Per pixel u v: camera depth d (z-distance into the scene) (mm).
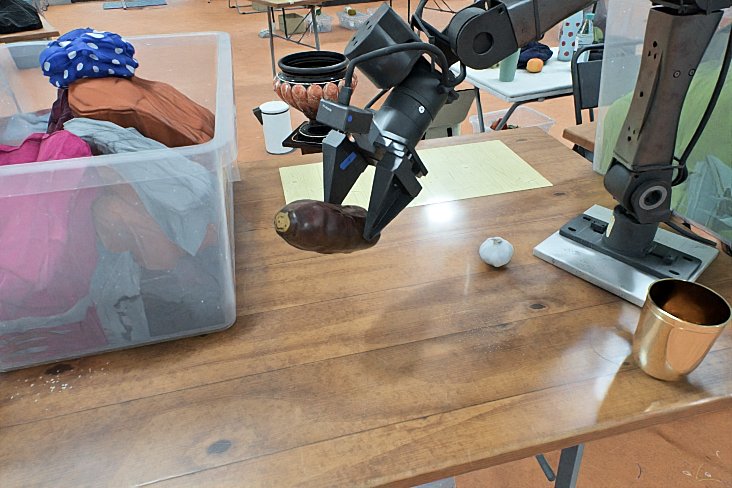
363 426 530
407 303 692
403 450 506
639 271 716
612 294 698
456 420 534
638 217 683
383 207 568
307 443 515
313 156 1110
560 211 887
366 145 546
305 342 634
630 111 647
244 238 839
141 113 699
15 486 488
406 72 544
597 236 775
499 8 516
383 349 621
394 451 505
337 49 5071
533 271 745
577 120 1699
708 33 556
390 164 522
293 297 708
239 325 663
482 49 549
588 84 1692
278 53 4984
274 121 2820
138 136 666
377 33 518
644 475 1259
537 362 598
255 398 564
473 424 529
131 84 750
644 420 537
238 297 711
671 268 704
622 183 678
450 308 681
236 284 736
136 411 554
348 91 496
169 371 600
